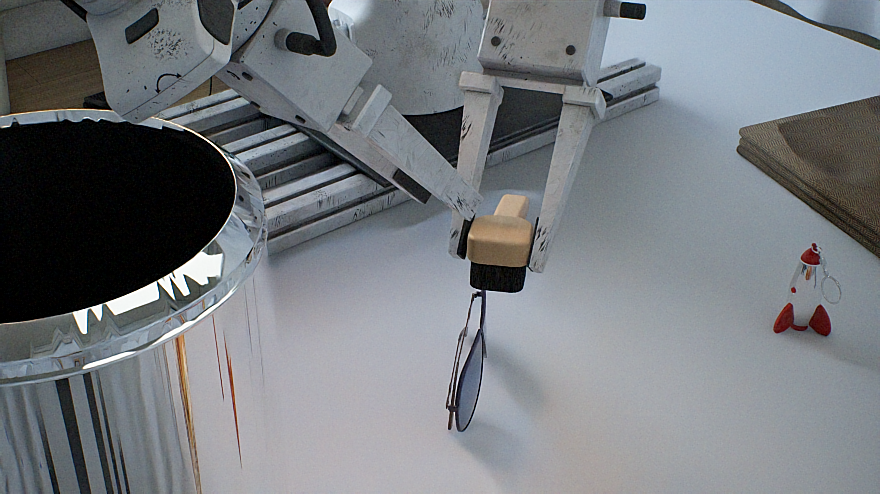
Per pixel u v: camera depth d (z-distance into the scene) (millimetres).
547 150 1306
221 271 595
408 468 909
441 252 1146
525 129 1247
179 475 616
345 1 1298
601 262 1132
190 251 752
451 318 1061
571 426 947
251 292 625
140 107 592
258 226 631
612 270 1121
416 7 1225
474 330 1047
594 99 792
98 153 737
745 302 1080
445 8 1235
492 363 1010
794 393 979
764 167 1261
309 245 1156
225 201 705
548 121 1264
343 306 1076
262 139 1242
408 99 1266
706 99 1404
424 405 967
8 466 572
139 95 587
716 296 1088
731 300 1083
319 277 1112
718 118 1366
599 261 1133
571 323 1055
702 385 987
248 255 614
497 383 989
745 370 1003
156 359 575
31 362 544
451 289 1097
